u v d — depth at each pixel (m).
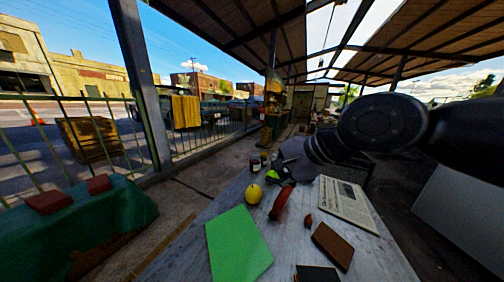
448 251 1.011
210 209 0.488
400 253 0.373
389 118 0.106
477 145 0.075
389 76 10.891
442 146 0.085
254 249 0.356
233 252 0.346
